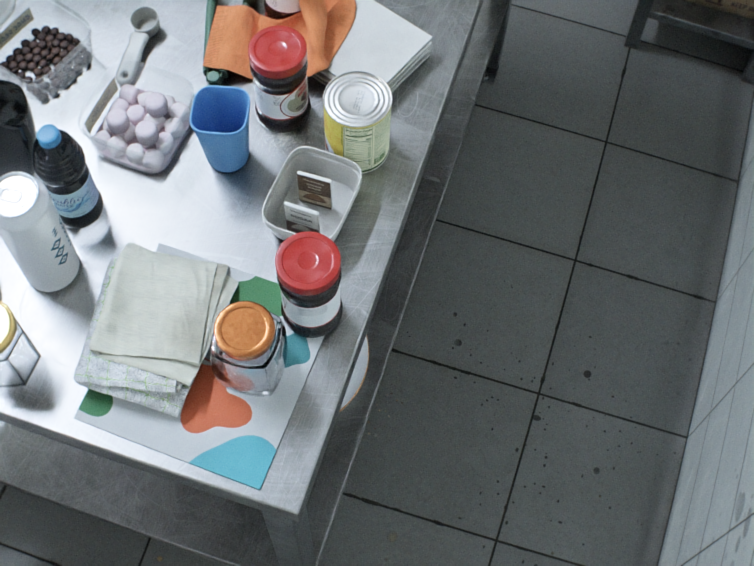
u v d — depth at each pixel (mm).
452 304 2211
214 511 1773
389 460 2080
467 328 2190
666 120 2396
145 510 1772
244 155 1287
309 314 1167
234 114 1283
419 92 1361
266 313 1123
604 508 2044
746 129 2391
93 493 1782
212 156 1272
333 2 1414
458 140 2061
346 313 1240
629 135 2378
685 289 2229
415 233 1981
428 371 2153
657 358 2167
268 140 1330
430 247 2261
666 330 2192
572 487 2060
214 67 1345
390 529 2026
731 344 1953
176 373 1163
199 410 1189
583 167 2343
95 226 1281
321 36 1318
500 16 2182
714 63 2464
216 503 1779
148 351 1175
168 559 1998
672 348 2176
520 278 2235
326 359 1217
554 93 2420
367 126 1223
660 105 2412
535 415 2118
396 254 1963
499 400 2130
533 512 2041
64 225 1282
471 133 2374
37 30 1388
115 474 1796
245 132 1241
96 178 1308
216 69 1373
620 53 2469
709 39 2492
